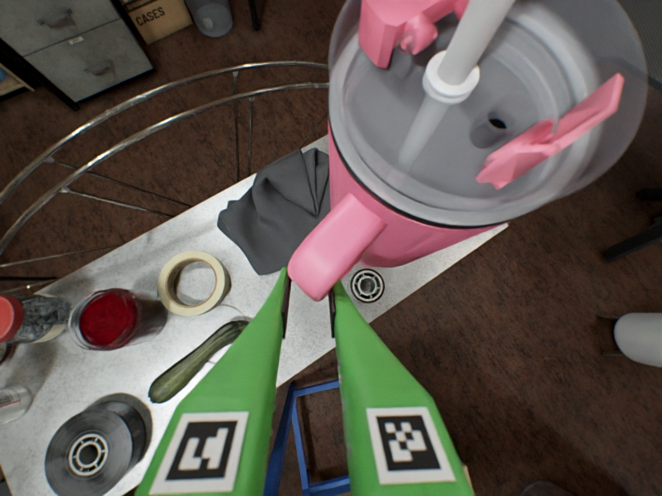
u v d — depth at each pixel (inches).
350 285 17.52
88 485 14.45
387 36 2.90
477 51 2.83
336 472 46.57
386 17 2.79
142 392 16.76
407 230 3.69
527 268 56.39
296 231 19.11
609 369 52.95
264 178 17.91
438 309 53.52
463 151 5.89
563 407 50.96
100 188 54.79
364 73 4.23
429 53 4.39
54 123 57.20
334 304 4.01
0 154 55.10
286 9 67.13
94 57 51.33
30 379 16.56
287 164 18.52
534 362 52.41
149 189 55.33
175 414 2.36
